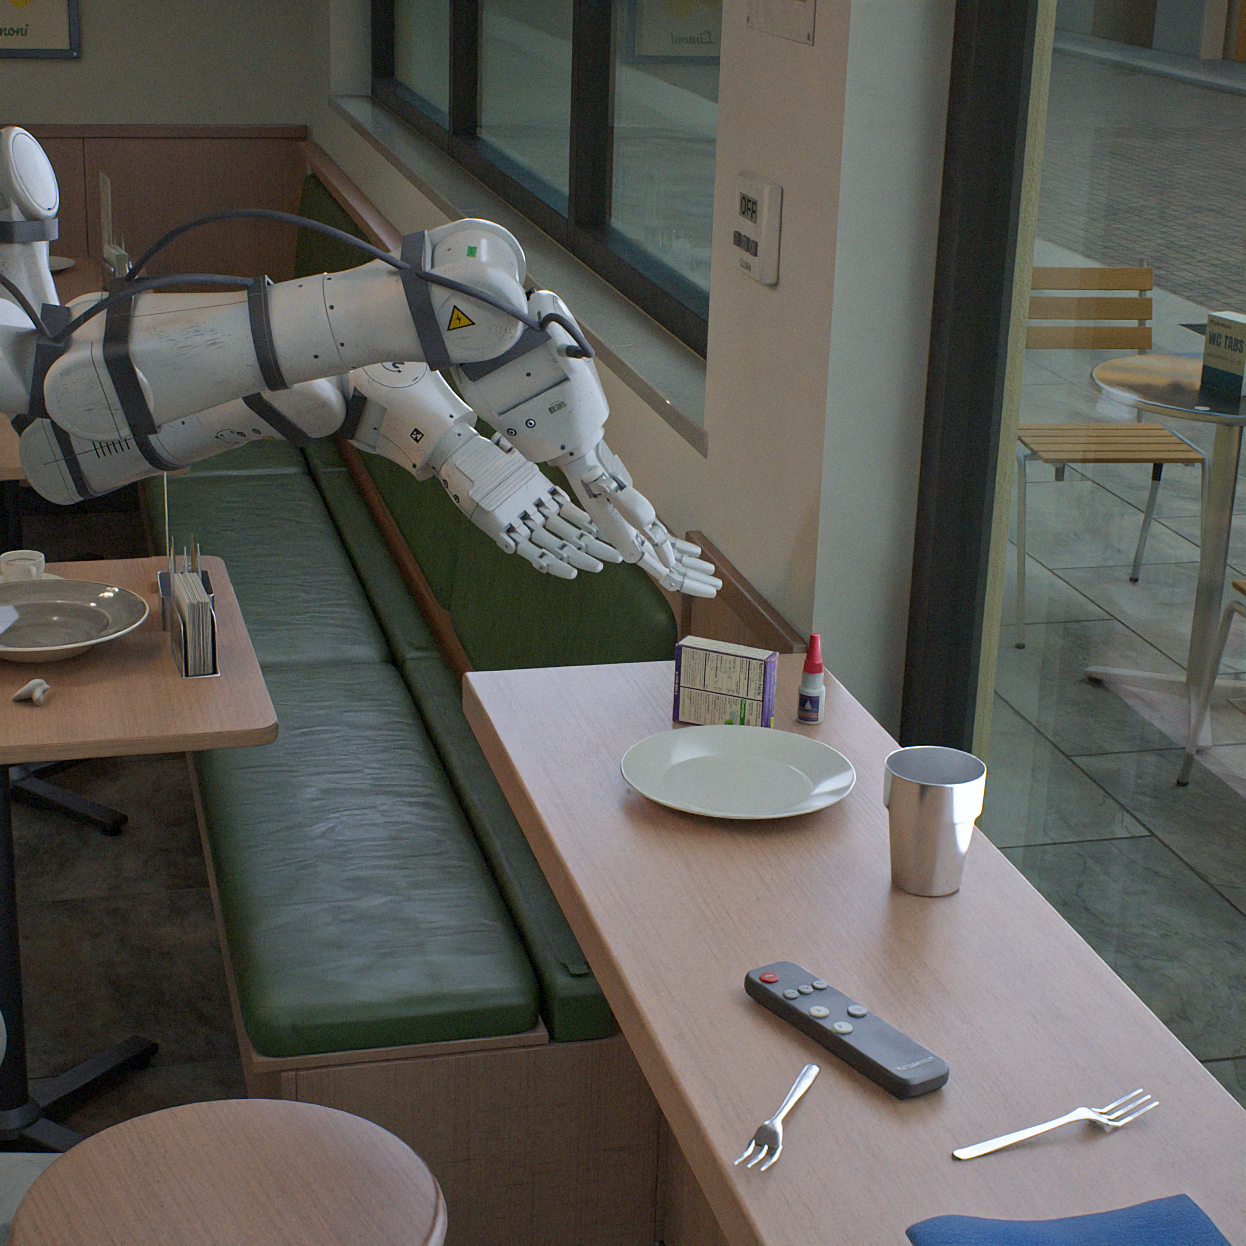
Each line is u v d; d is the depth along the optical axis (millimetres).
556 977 2792
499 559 3435
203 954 3773
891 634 2258
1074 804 4487
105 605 3026
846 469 2187
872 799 1843
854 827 1790
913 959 1582
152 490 4745
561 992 2765
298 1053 2701
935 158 2107
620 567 2824
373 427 2026
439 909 2939
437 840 3140
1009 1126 1380
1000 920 1644
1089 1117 1374
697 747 1906
